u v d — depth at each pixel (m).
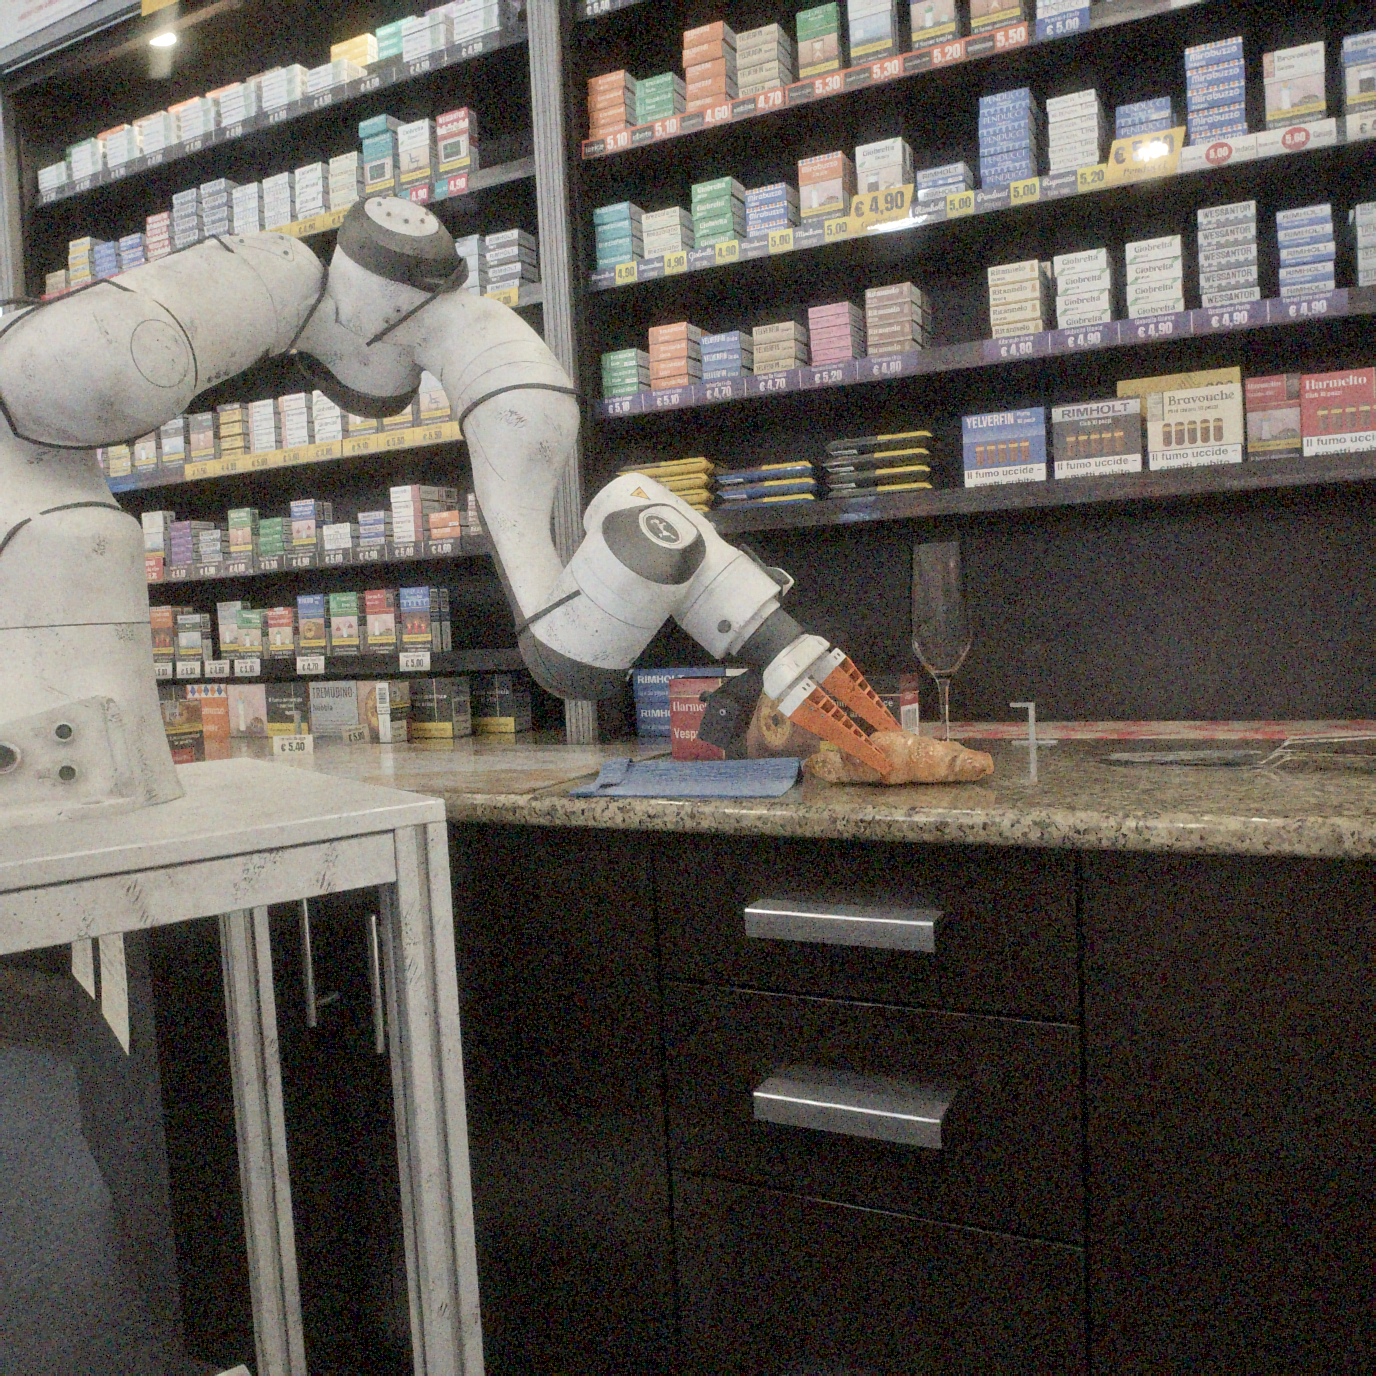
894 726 1.055
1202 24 1.208
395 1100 0.849
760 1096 0.965
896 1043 0.943
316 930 1.231
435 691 1.689
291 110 1.717
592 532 0.949
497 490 1.051
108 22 1.824
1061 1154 0.888
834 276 1.503
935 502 1.324
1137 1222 0.866
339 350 1.090
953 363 1.303
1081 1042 0.883
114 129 1.987
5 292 1.979
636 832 1.041
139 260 1.905
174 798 0.896
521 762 1.311
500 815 1.077
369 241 1.019
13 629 0.841
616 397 1.501
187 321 0.903
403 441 1.666
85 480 0.909
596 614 0.945
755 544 1.685
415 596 1.687
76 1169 2.132
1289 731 1.248
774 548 1.672
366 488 2.010
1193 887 0.831
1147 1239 0.863
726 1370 1.040
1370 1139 0.789
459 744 1.554
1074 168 1.233
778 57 1.377
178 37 1.890
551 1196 1.115
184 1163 1.361
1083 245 1.417
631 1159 1.070
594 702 1.526
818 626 1.650
